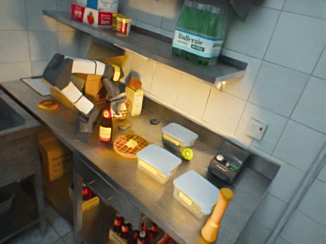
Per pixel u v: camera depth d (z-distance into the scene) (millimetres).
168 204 892
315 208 1070
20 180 1900
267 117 1091
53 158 1670
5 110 1347
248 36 1045
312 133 992
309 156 1025
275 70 1015
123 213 978
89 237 1425
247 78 1099
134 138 1206
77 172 1144
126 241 1370
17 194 1615
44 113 1282
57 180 1763
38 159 1293
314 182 1041
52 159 1667
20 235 1574
